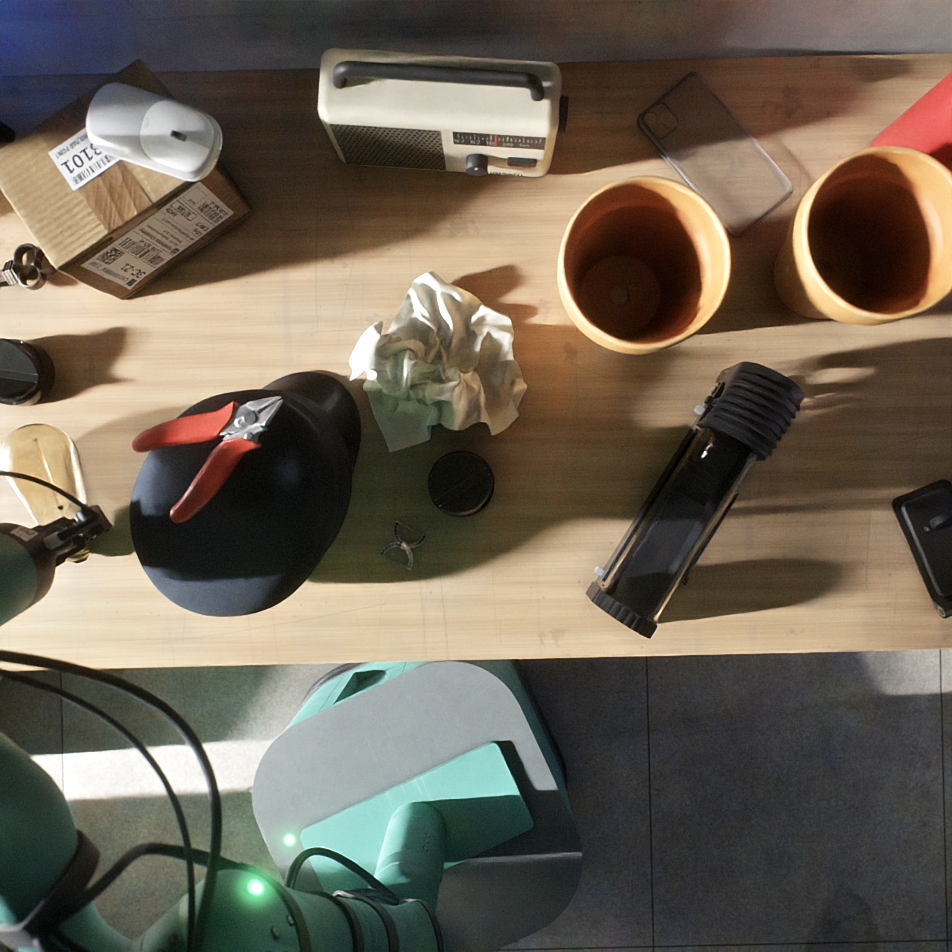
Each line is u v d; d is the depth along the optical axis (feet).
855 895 4.649
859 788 4.649
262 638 2.287
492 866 3.669
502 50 2.309
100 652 2.287
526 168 2.184
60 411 2.287
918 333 2.287
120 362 2.287
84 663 2.287
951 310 2.287
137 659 2.287
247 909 1.529
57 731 4.649
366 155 2.163
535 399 2.287
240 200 2.169
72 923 1.387
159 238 2.077
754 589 2.287
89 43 2.219
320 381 2.256
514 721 3.669
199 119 1.877
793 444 2.287
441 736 3.669
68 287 2.287
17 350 2.180
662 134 2.287
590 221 1.969
